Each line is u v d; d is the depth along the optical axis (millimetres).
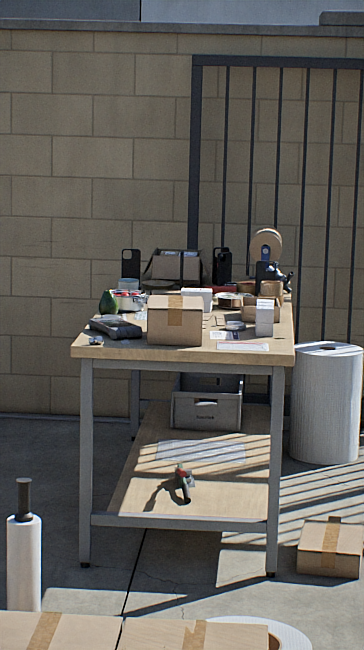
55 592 4245
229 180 6180
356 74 6042
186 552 4633
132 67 6113
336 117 6086
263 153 6143
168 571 4450
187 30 6042
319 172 6141
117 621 3187
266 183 6169
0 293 6368
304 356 5697
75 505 5107
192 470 4940
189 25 6037
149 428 5514
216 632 3140
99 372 6407
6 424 6258
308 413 5723
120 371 6398
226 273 5549
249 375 6353
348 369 5676
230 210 6207
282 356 4232
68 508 5070
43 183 6249
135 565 4513
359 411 5801
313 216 6182
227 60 5951
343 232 6186
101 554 4592
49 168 6233
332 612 4142
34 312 6374
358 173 6022
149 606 4152
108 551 4623
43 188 6254
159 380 6392
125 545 4686
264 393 6365
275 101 6093
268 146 6135
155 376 6390
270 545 4390
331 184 6041
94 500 5173
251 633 3138
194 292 4948
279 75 6069
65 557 4555
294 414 5794
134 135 6173
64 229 6284
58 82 6152
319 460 5739
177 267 5571
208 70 6089
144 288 5475
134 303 4897
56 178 6240
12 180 6257
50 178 6242
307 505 5179
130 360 4304
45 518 4949
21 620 3179
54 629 3128
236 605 4178
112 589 4282
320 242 6204
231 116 6122
